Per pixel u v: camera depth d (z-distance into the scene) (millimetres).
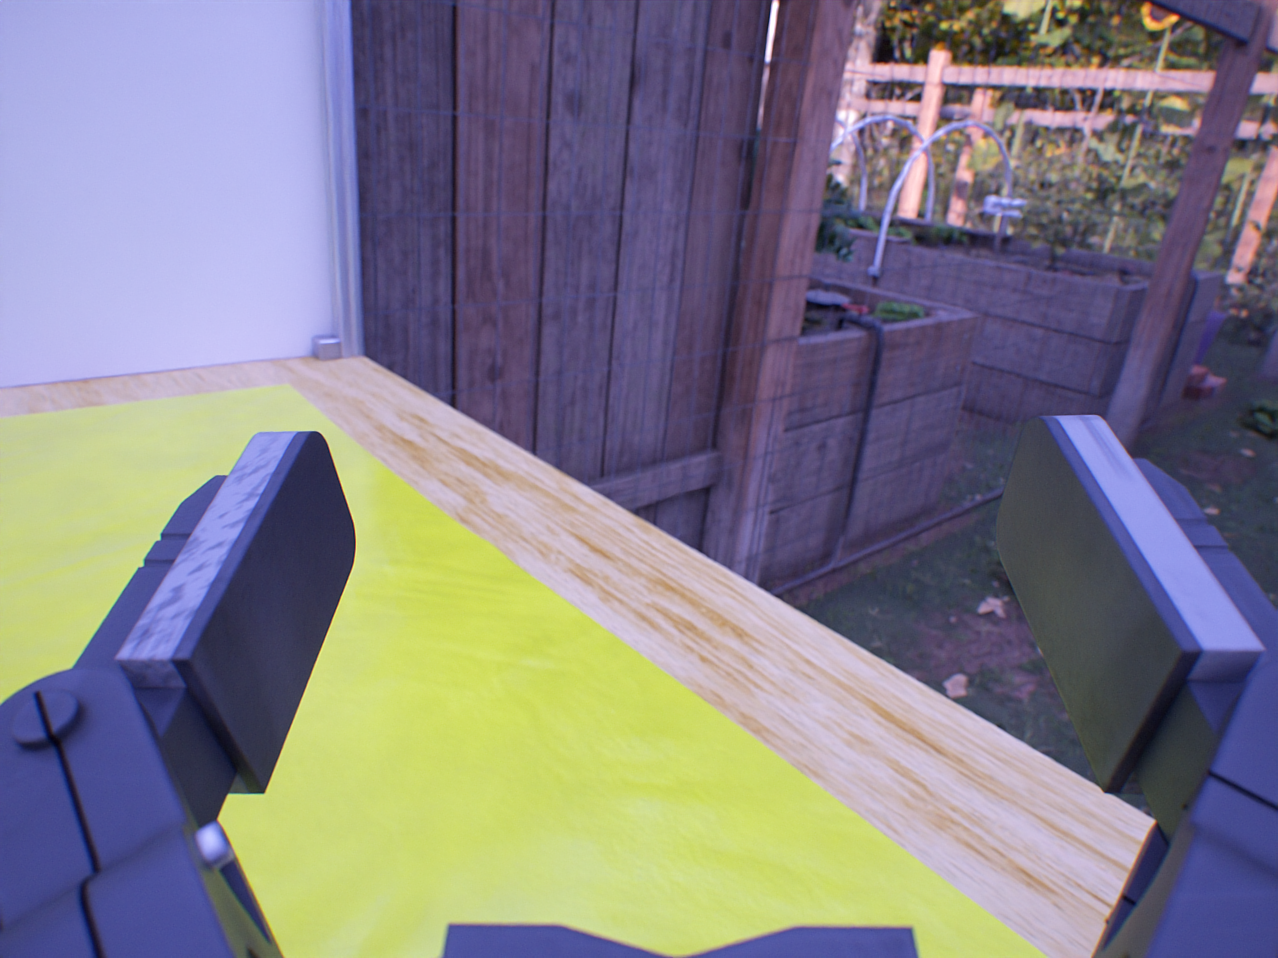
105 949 51
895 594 1921
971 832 302
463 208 1042
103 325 655
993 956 255
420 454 578
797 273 1369
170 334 687
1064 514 93
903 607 1878
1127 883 77
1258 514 2563
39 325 628
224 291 702
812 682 376
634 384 1343
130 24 601
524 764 313
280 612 94
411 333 1054
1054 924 269
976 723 359
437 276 1050
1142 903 61
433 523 484
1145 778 81
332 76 679
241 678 85
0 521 445
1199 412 3579
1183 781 75
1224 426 3407
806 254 1367
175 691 78
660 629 405
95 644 82
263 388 673
